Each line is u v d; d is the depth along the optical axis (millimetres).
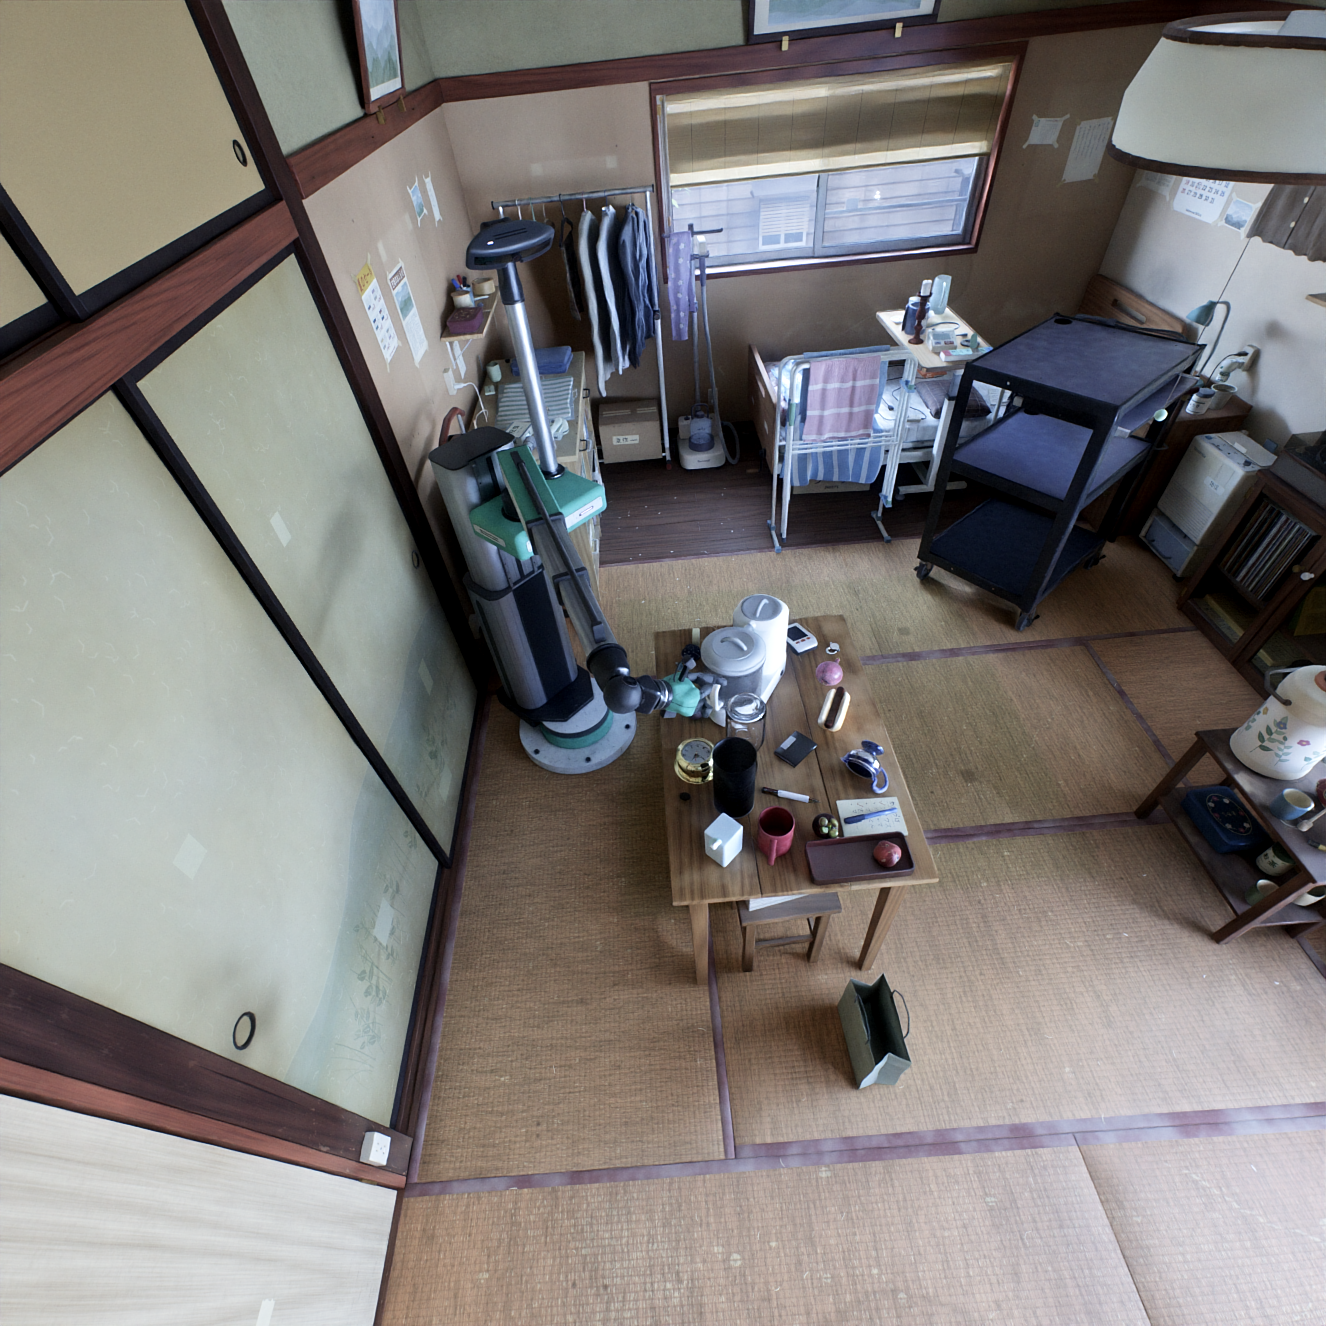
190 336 1236
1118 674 2715
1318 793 1755
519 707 2638
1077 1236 1553
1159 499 3181
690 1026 1932
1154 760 2421
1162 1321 1449
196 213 1289
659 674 1956
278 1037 1356
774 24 2932
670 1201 1656
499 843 2402
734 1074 1838
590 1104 1815
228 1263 1111
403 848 2048
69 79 1022
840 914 2126
